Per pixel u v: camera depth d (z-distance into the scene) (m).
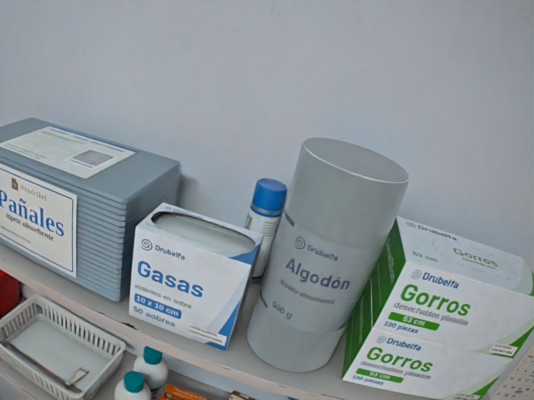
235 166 0.598
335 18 0.483
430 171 0.510
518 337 0.337
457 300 0.349
